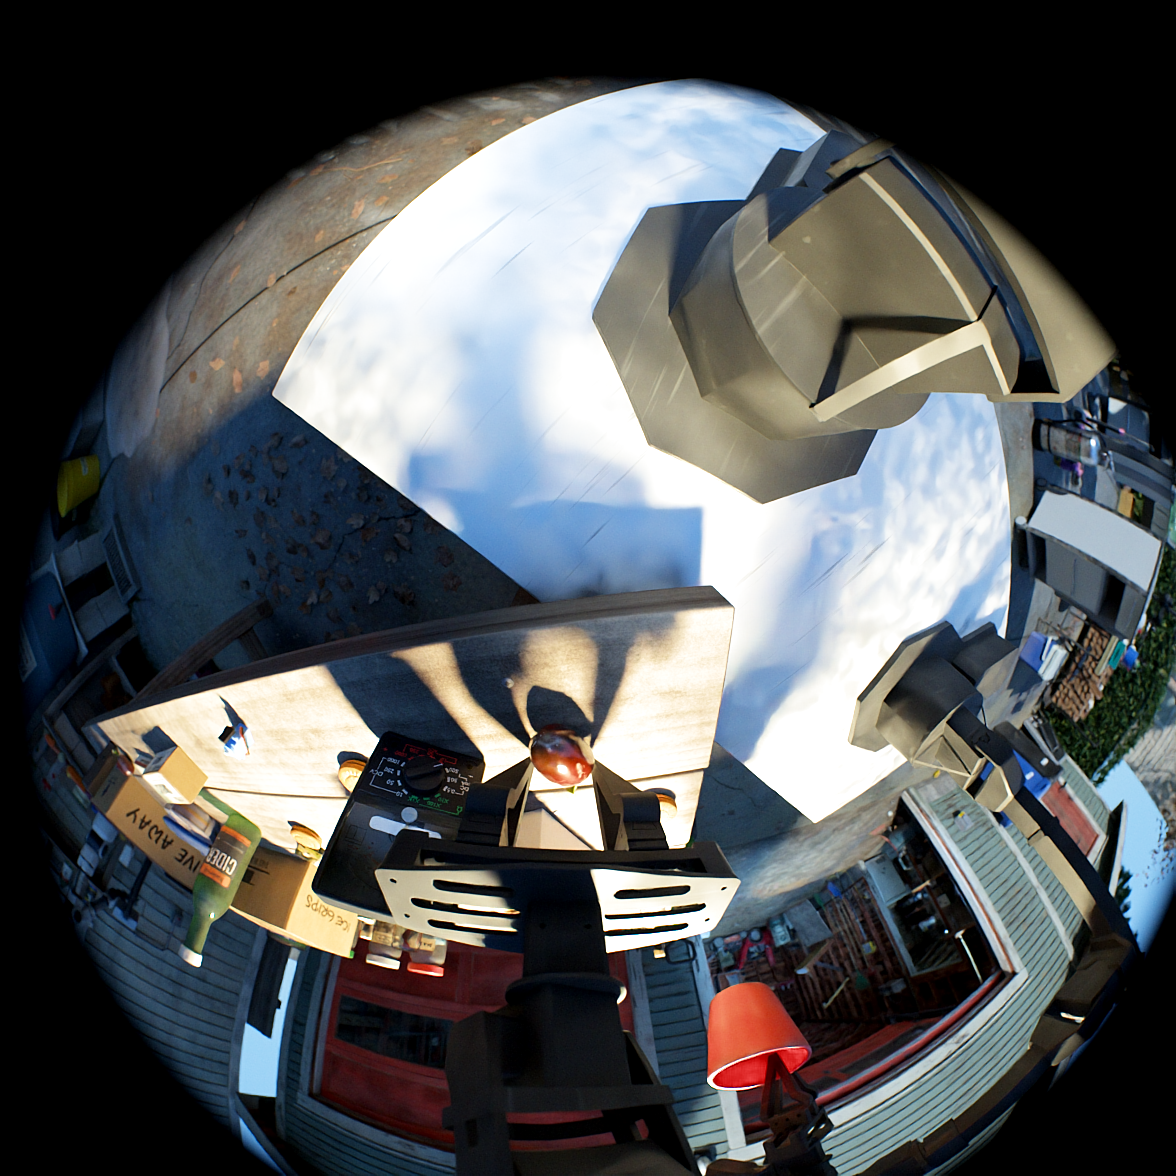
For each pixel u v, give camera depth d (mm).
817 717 329
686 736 223
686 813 291
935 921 3835
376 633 180
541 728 183
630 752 226
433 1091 894
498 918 103
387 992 1430
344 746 196
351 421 127
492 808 132
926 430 151
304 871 318
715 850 131
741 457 164
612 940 117
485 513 178
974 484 173
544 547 196
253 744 186
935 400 134
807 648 268
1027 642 1428
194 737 172
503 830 129
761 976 5600
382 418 131
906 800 2380
